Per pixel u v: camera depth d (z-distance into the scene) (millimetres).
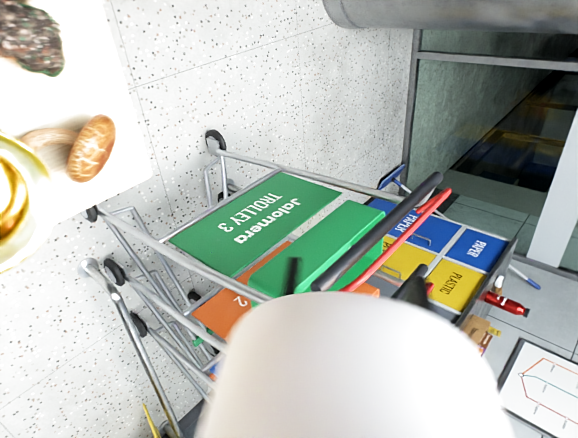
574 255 2959
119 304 1387
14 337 1369
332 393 80
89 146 340
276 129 2009
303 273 931
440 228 2619
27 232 289
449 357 92
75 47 358
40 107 353
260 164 1468
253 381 89
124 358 1769
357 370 85
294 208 1177
